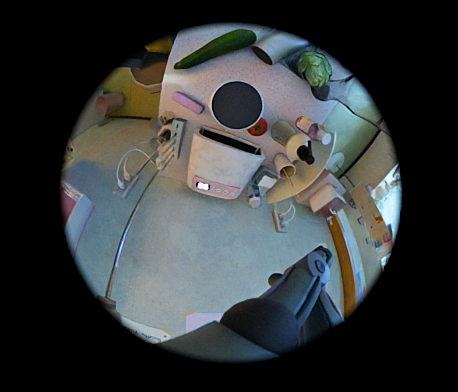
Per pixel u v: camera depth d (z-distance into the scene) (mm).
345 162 1026
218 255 320
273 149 328
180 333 111
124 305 95
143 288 163
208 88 190
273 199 488
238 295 249
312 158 157
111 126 479
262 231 444
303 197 653
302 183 414
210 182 322
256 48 84
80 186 181
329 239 607
